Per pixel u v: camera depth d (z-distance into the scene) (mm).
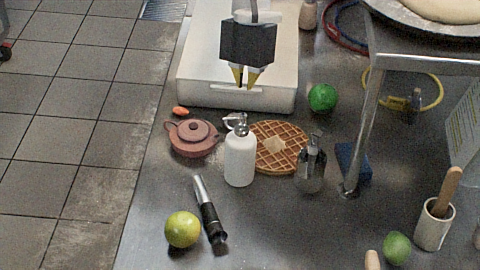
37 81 2995
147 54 3214
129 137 2730
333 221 1269
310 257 1197
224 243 1212
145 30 3384
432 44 1075
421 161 1418
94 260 2230
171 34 3368
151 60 3176
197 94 1492
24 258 2221
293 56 1552
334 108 1547
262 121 1468
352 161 1256
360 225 1265
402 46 1065
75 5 3542
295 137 1431
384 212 1295
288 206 1293
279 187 1333
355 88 1614
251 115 1509
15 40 3249
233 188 1324
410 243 1183
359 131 1198
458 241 1246
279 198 1309
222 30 1174
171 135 1399
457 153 1388
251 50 1152
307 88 1603
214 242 1206
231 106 1511
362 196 1326
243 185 1322
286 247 1212
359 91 1605
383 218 1282
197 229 1170
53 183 2501
